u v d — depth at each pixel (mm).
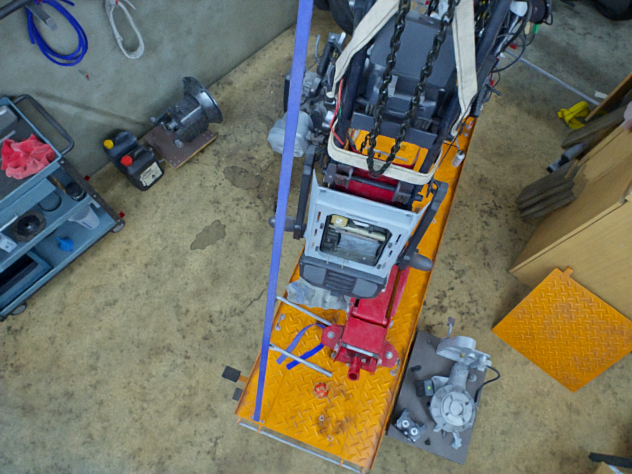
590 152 2824
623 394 2438
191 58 2686
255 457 2238
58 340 2384
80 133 2431
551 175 2588
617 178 1931
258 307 2506
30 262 2365
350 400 1839
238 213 2698
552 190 2488
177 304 2488
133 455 2210
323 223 1275
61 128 1895
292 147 922
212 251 2606
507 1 690
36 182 1826
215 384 2351
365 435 1795
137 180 2580
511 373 2449
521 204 2762
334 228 1328
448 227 2738
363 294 1582
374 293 1553
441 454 1902
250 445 2256
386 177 1124
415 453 2283
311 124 2650
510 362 2470
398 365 1832
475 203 2806
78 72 2153
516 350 2495
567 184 2381
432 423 1944
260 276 2569
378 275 1460
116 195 2698
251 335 2450
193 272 2556
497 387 2419
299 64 807
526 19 1213
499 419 2361
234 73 3061
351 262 1454
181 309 2479
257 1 2772
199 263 2577
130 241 2601
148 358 2378
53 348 2368
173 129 2788
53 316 2427
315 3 3080
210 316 2474
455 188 2212
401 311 1981
